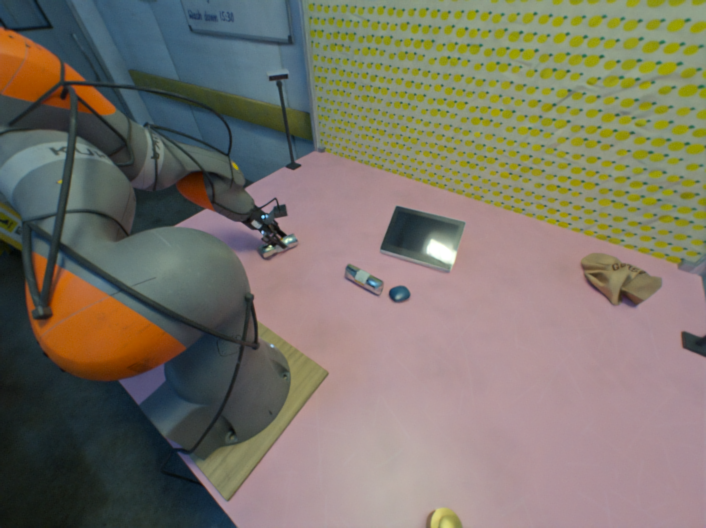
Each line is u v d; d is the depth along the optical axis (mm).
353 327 791
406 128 1227
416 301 853
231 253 424
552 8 777
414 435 604
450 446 589
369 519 511
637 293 846
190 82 2126
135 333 321
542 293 871
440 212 1173
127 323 316
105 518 1108
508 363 715
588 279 889
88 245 338
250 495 535
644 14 695
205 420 523
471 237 1060
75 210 353
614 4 713
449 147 1167
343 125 1409
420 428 613
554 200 1057
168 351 358
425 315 817
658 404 644
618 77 782
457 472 558
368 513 517
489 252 1002
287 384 651
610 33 744
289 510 520
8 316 1776
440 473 557
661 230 926
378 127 1303
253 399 555
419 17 964
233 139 2250
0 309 1814
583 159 934
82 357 306
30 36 2036
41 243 329
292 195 1272
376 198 1250
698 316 809
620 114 822
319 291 882
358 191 1292
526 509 519
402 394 663
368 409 641
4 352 1604
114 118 524
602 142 881
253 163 2291
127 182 438
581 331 778
